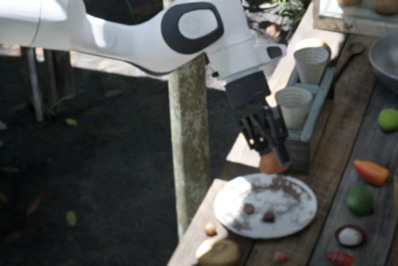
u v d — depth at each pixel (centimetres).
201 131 212.7
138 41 171.5
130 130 381.6
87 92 406.3
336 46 263.1
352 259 186.1
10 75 421.4
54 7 153.4
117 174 356.7
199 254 190.8
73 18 155.2
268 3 456.7
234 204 205.5
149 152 368.2
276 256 188.8
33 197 345.8
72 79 400.2
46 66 389.6
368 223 198.4
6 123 388.5
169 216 334.3
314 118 215.2
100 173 357.5
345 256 185.7
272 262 189.5
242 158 220.6
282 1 449.3
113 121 387.5
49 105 398.4
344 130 228.5
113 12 464.6
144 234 326.3
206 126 214.0
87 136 378.9
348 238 192.4
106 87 410.2
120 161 363.7
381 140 224.1
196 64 204.5
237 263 189.6
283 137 164.0
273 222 199.6
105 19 460.6
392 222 198.1
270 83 248.2
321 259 189.5
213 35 164.7
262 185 210.4
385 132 226.8
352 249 191.5
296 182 209.1
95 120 388.6
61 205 341.4
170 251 318.2
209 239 196.4
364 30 266.9
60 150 371.1
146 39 168.5
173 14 163.3
